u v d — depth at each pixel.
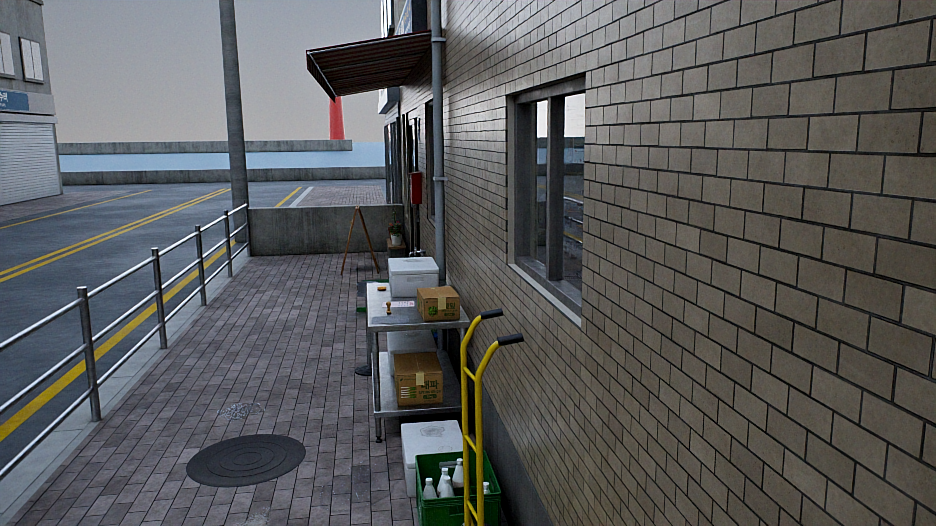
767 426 1.098
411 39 5.442
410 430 3.870
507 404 3.198
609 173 1.759
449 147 4.960
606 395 1.845
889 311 0.832
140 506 3.459
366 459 3.935
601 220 1.832
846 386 0.912
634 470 1.667
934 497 0.776
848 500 0.917
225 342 6.222
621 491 1.761
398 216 10.977
